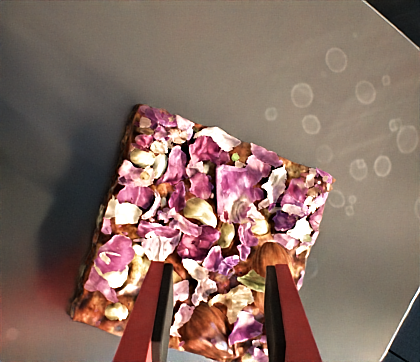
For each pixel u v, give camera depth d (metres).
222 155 0.183
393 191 0.211
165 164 0.178
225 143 0.184
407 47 0.213
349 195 0.205
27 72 0.173
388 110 0.210
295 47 0.199
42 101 0.174
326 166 0.202
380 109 0.209
